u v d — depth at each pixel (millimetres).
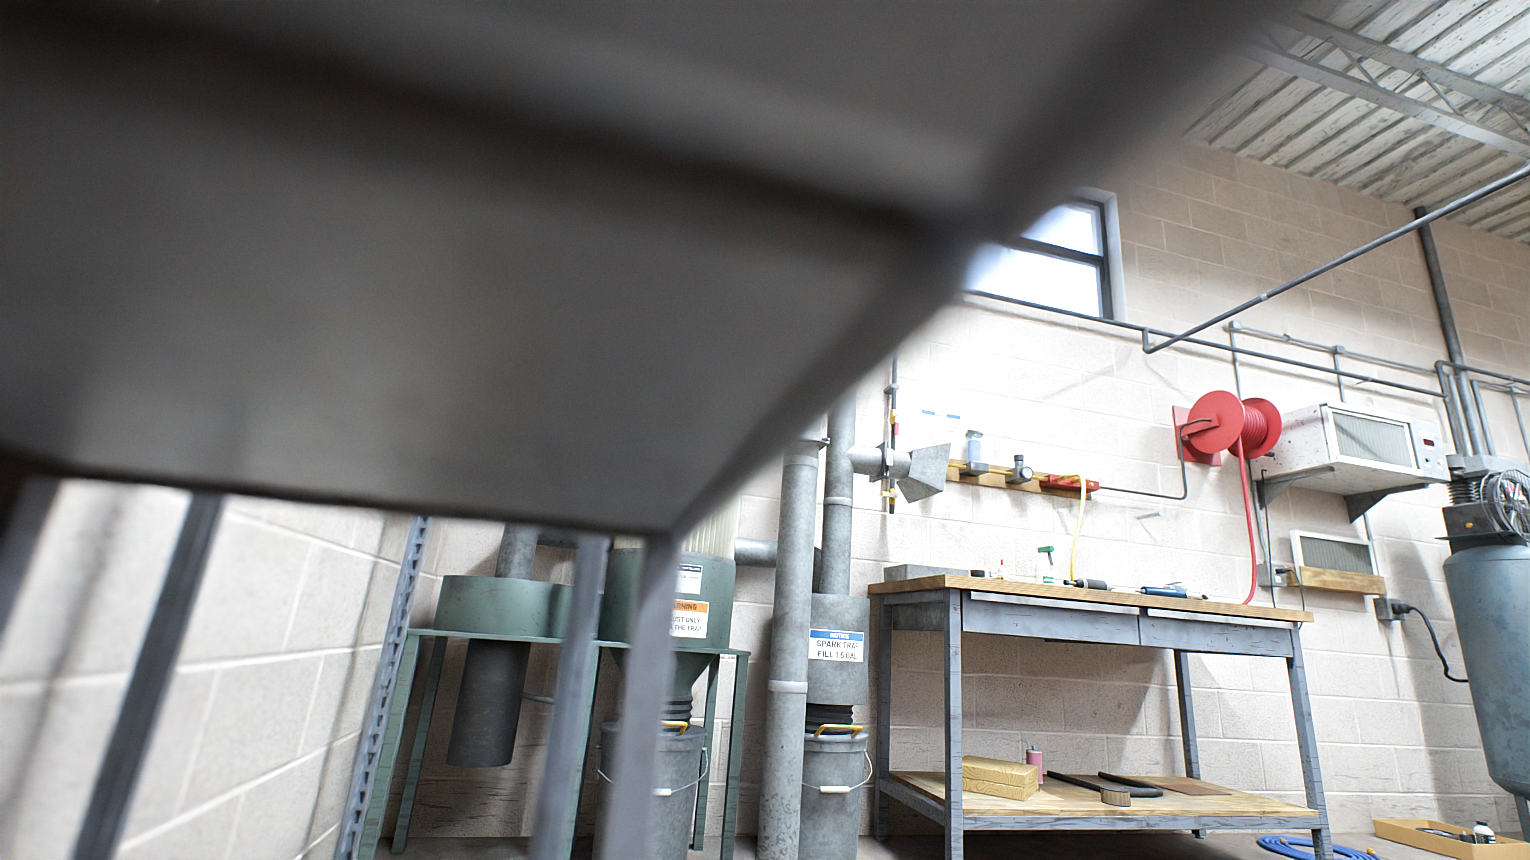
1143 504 3076
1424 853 2649
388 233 152
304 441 355
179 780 888
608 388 242
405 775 2026
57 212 153
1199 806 2154
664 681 572
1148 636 2217
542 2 93
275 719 1150
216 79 107
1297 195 4013
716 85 105
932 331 163
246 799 1086
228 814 1034
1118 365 3258
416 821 2003
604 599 1960
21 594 496
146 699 649
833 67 100
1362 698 3134
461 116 117
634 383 235
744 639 2413
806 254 131
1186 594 2316
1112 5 87
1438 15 3039
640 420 277
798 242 129
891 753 2451
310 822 1385
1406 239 4204
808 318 178
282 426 328
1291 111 3634
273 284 181
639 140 126
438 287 176
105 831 617
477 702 1782
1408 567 3443
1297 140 3809
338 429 326
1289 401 3524
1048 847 2358
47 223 158
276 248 162
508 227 147
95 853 610
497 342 209
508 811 2075
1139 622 2223
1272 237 3843
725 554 2006
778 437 262
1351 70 3350
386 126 113
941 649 2614
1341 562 3222
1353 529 3406
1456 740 3223
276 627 1103
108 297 196
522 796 2096
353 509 537
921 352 175
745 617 2435
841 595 2111
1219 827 2102
